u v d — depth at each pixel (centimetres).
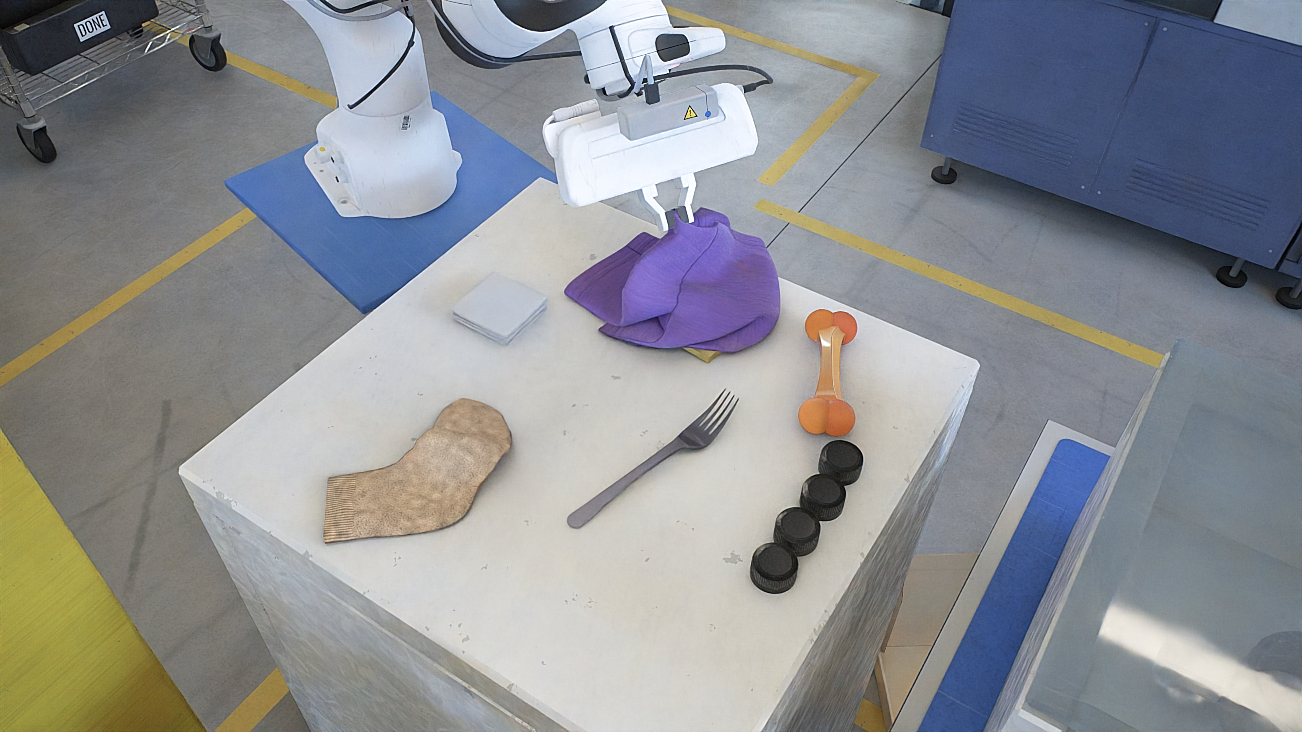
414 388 97.4
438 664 82.7
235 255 255.9
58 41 276.2
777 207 272.9
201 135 291.9
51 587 95.8
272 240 260.2
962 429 220.2
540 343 101.9
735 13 346.9
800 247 261.7
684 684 77.1
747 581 83.3
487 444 89.3
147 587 190.2
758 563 82.3
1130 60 230.2
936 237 265.4
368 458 91.5
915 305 247.2
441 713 90.9
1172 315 246.2
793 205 273.8
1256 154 227.5
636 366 99.9
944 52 253.8
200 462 90.9
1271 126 222.2
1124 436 83.4
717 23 341.8
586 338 102.5
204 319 239.9
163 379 226.5
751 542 86.0
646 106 91.6
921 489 102.2
